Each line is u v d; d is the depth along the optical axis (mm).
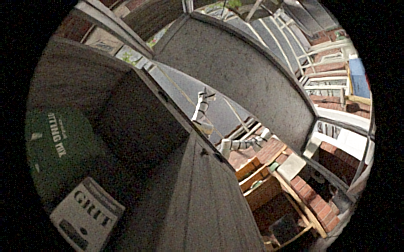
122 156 563
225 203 269
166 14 376
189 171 256
